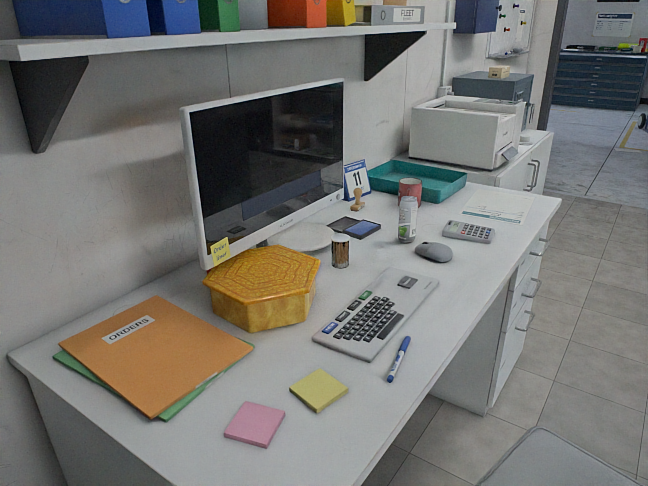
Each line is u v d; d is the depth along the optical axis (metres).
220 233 1.027
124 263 1.164
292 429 0.789
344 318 1.050
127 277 1.181
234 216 1.050
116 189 1.098
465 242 1.426
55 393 0.873
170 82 1.146
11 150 0.895
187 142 0.904
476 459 1.610
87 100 0.991
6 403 1.003
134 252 1.180
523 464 1.041
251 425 0.785
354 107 1.840
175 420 0.809
